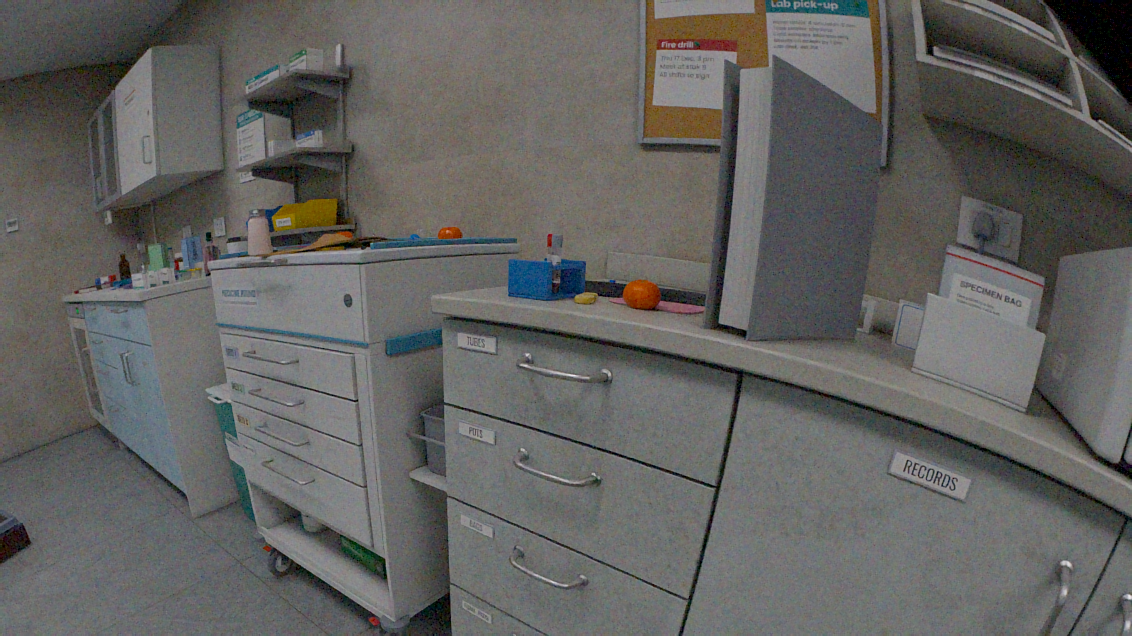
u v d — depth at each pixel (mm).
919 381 469
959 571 465
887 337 749
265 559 1806
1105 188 363
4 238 2208
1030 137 408
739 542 648
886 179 673
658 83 836
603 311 662
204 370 1853
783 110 408
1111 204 370
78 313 2378
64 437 3008
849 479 522
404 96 1239
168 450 1962
